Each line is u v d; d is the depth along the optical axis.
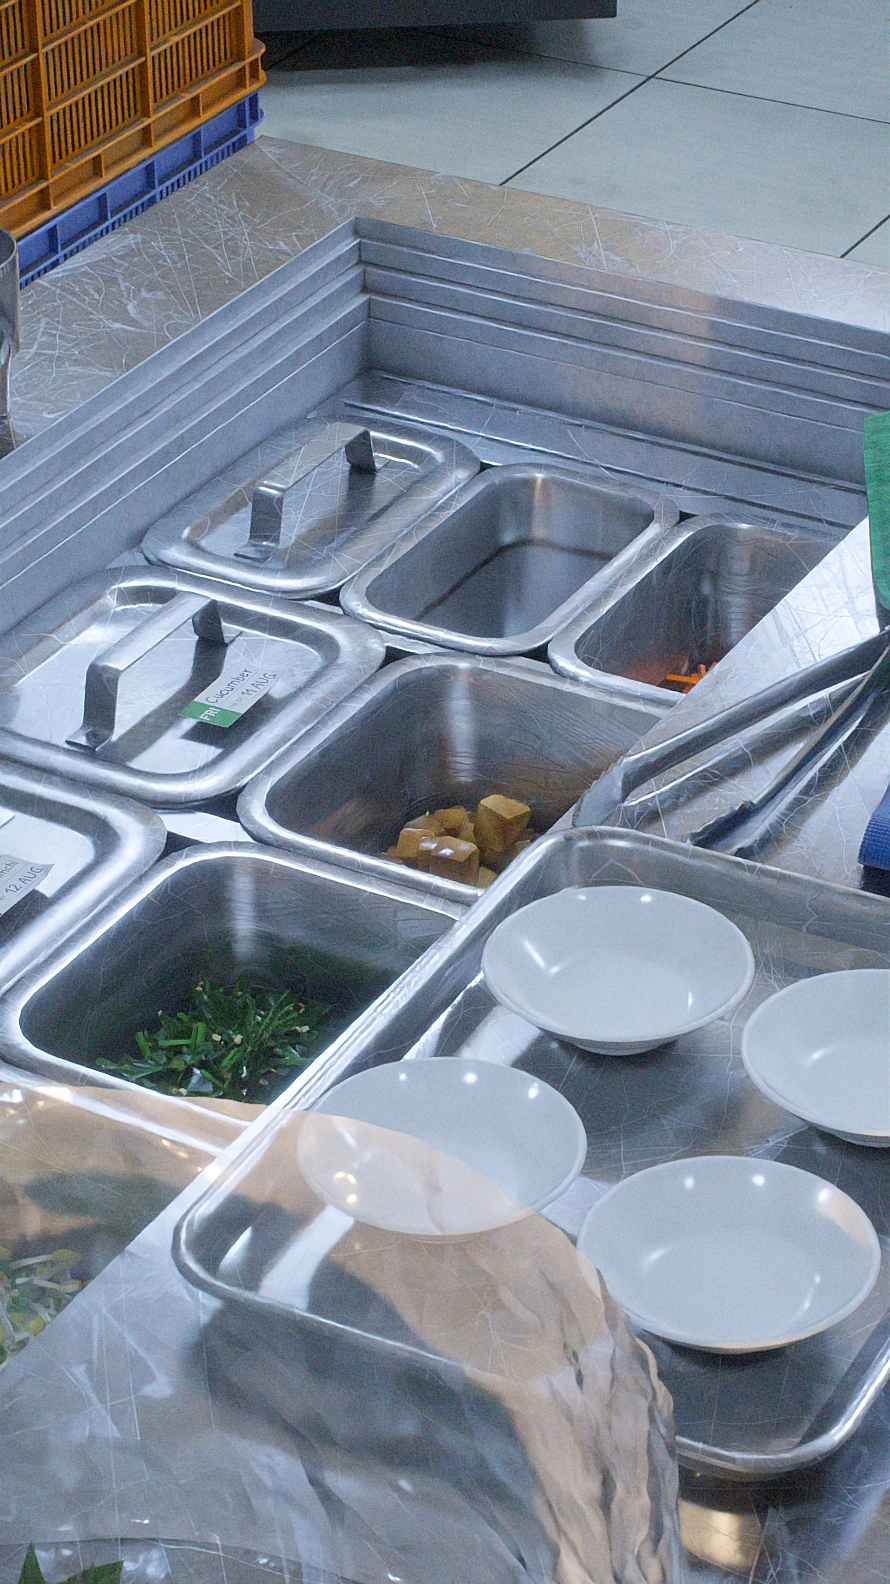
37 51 3.385
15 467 1.756
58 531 1.769
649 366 1.902
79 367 1.825
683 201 4.110
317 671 1.725
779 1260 1.232
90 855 1.599
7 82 3.371
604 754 1.702
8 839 1.610
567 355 1.924
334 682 1.706
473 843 1.689
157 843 1.597
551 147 4.243
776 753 1.520
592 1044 1.317
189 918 1.594
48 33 3.406
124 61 3.523
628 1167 1.294
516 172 4.185
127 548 1.826
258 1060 1.517
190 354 1.859
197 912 1.596
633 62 4.450
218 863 1.591
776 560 1.829
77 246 3.535
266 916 1.598
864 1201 1.277
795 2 4.608
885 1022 1.335
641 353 1.908
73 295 1.894
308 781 1.659
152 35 3.554
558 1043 1.355
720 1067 1.341
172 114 3.616
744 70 4.425
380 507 1.857
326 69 4.445
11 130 3.391
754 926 1.406
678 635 1.823
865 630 1.602
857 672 1.568
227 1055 1.544
